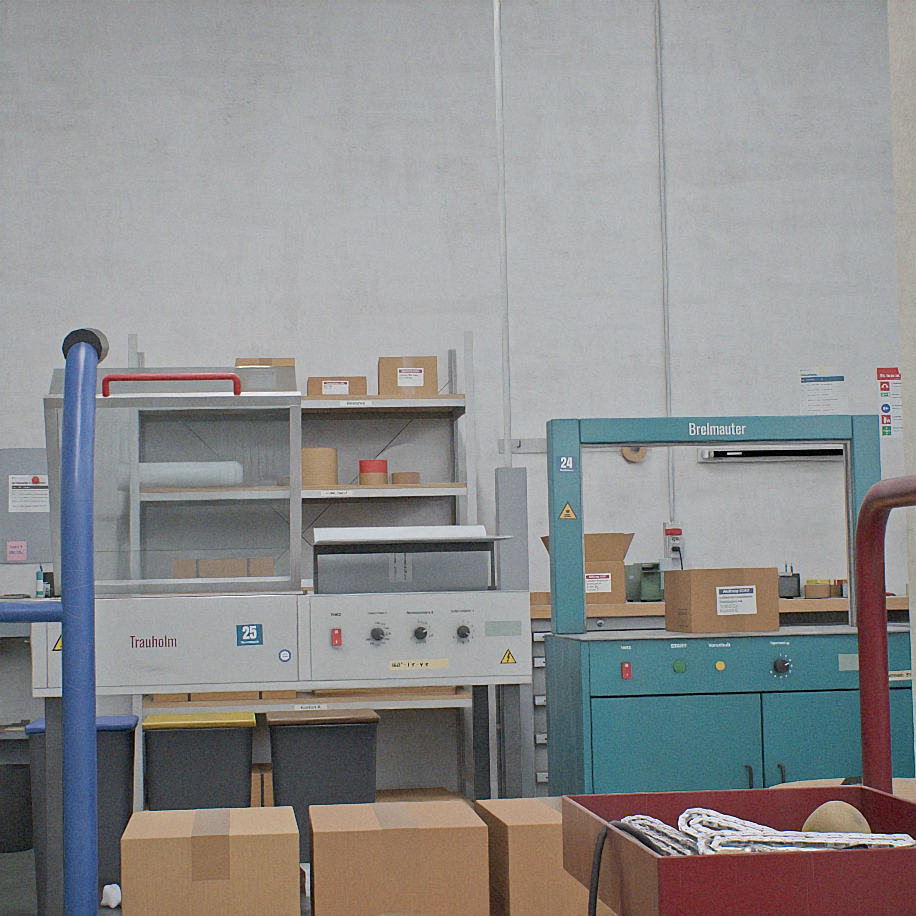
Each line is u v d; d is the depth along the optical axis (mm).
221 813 2765
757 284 8354
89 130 8089
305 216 8163
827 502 8327
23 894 6215
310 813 2751
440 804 2819
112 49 8121
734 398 8312
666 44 8378
